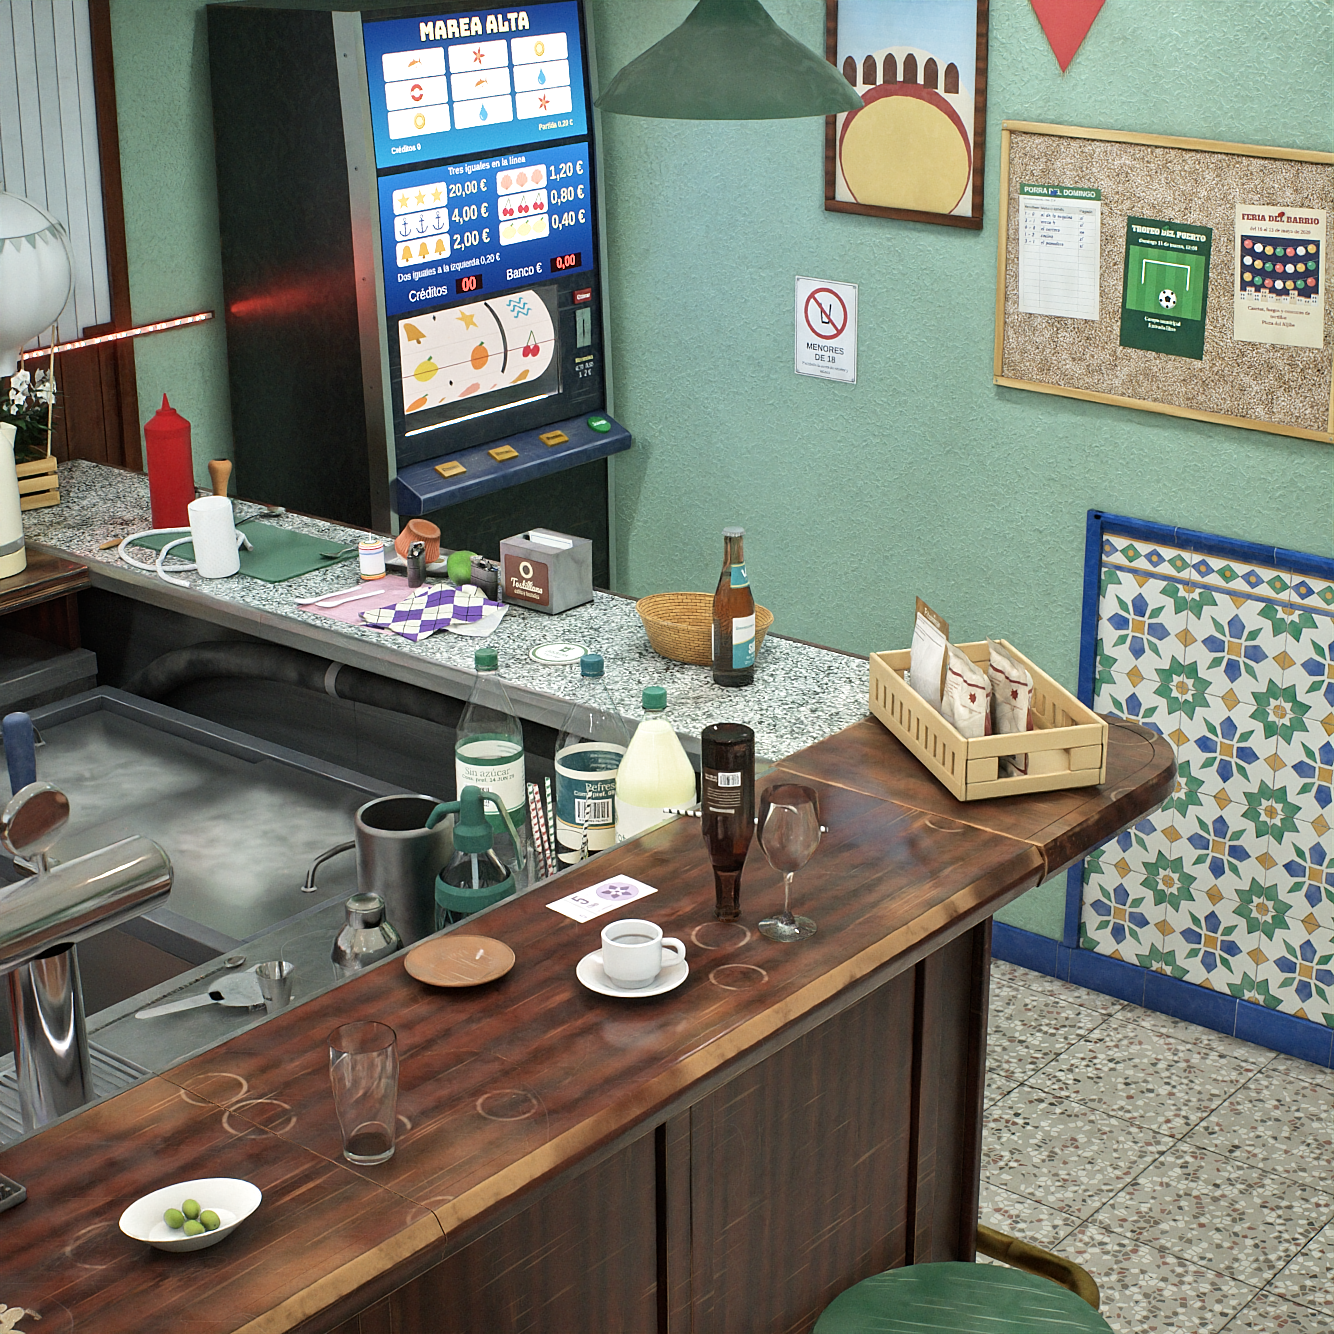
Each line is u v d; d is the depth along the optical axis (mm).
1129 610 4510
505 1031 2494
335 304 4607
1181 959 4652
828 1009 2609
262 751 3794
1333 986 4449
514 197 4779
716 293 4931
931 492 4726
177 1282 2069
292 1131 2307
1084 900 4763
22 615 4150
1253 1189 4105
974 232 4495
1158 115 4184
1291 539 4251
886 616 4883
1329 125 3986
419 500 4634
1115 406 4406
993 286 4502
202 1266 2092
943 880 2830
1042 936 4850
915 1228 3305
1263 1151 4221
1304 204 4045
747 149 4777
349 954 2737
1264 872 4478
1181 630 4449
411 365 4667
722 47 2381
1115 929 4734
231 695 4031
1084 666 4595
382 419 4610
